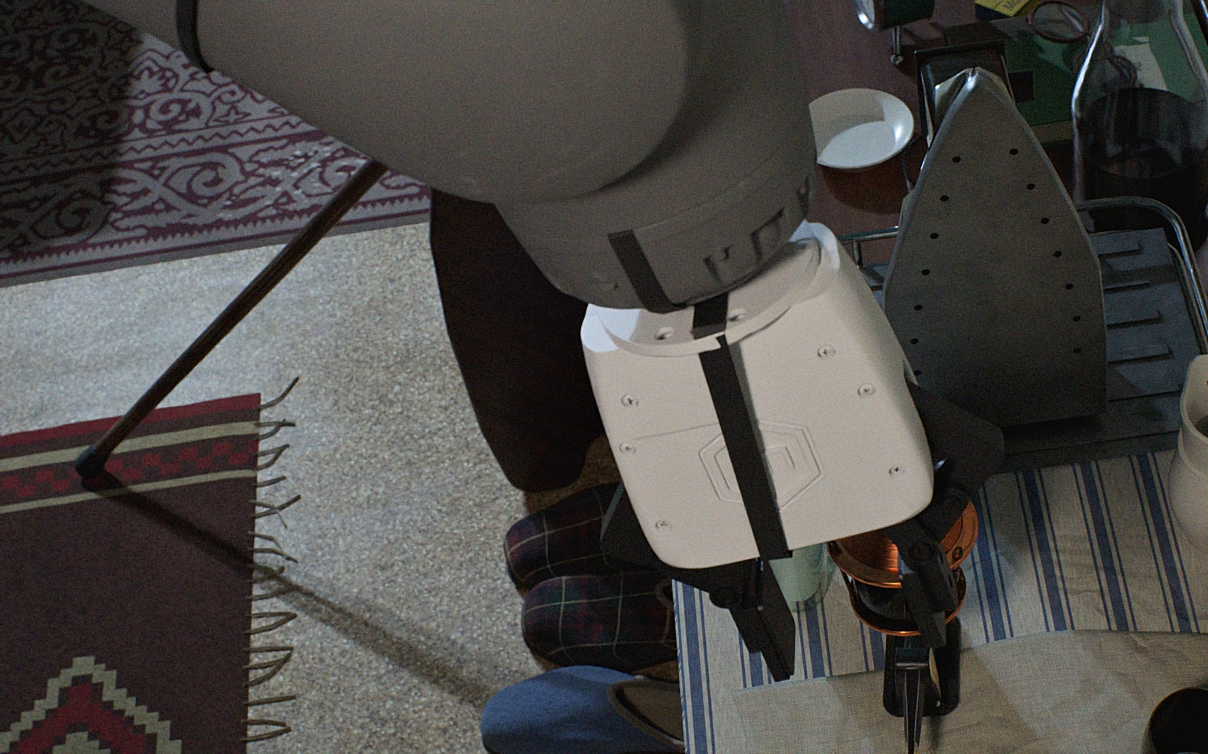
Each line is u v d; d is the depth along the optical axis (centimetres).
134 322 269.9
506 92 63.1
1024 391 123.7
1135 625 114.9
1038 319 119.7
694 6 64.3
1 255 281.0
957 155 111.2
